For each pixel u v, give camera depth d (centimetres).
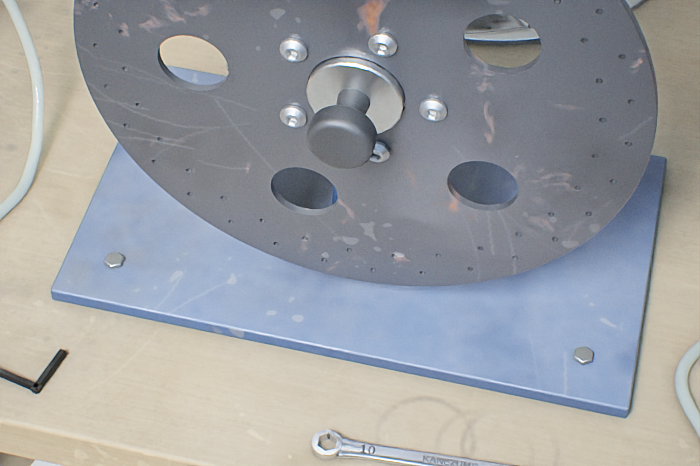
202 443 89.8
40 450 92.0
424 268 91.6
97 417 90.8
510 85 79.5
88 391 91.9
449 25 77.5
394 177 86.5
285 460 89.2
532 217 86.3
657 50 110.9
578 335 93.9
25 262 97.9
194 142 88.2
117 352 93.7
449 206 87.2
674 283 97.8
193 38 110.8
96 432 90.2
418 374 92.8
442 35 78.1
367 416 91.2
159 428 90.4
